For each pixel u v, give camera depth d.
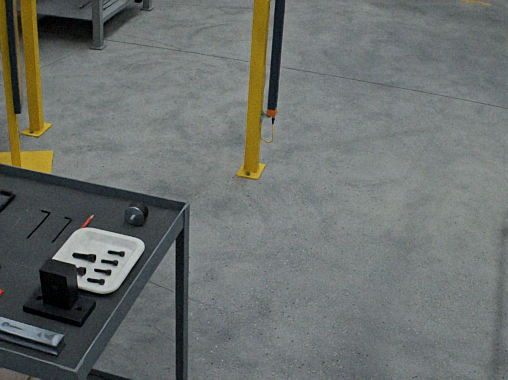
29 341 1.481
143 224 1.858
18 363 1.451
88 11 4.829
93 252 1.749
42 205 1.900
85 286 1.624
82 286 1.624
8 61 3.287
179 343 2.154
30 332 1.483
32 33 3.592
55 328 1.540
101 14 4.699
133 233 1.826
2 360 1.462
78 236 1.773
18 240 1.775
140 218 1.839
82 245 1.769
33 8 3.540
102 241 1.783
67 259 1.720
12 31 3.173
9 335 1.490
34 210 1.880
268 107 3.458
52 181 1.983
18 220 1.841
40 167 3.579
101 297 1.629
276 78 3.376
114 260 1.709
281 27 3.252
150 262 1.715
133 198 1.937
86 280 1.666
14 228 1.813
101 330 1.509
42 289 1.557
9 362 1.458
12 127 3.456
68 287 1.538
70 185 1.973
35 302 1.577
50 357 1.471
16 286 1.639
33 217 1.855
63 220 1.853
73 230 1.821
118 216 1.880
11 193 1.919
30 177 1.997
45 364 1.429
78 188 1.970
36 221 1.842
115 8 4.892
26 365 1.447
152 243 1.798
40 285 1.648
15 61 3.246
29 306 1.565
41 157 3.655
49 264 1.548
